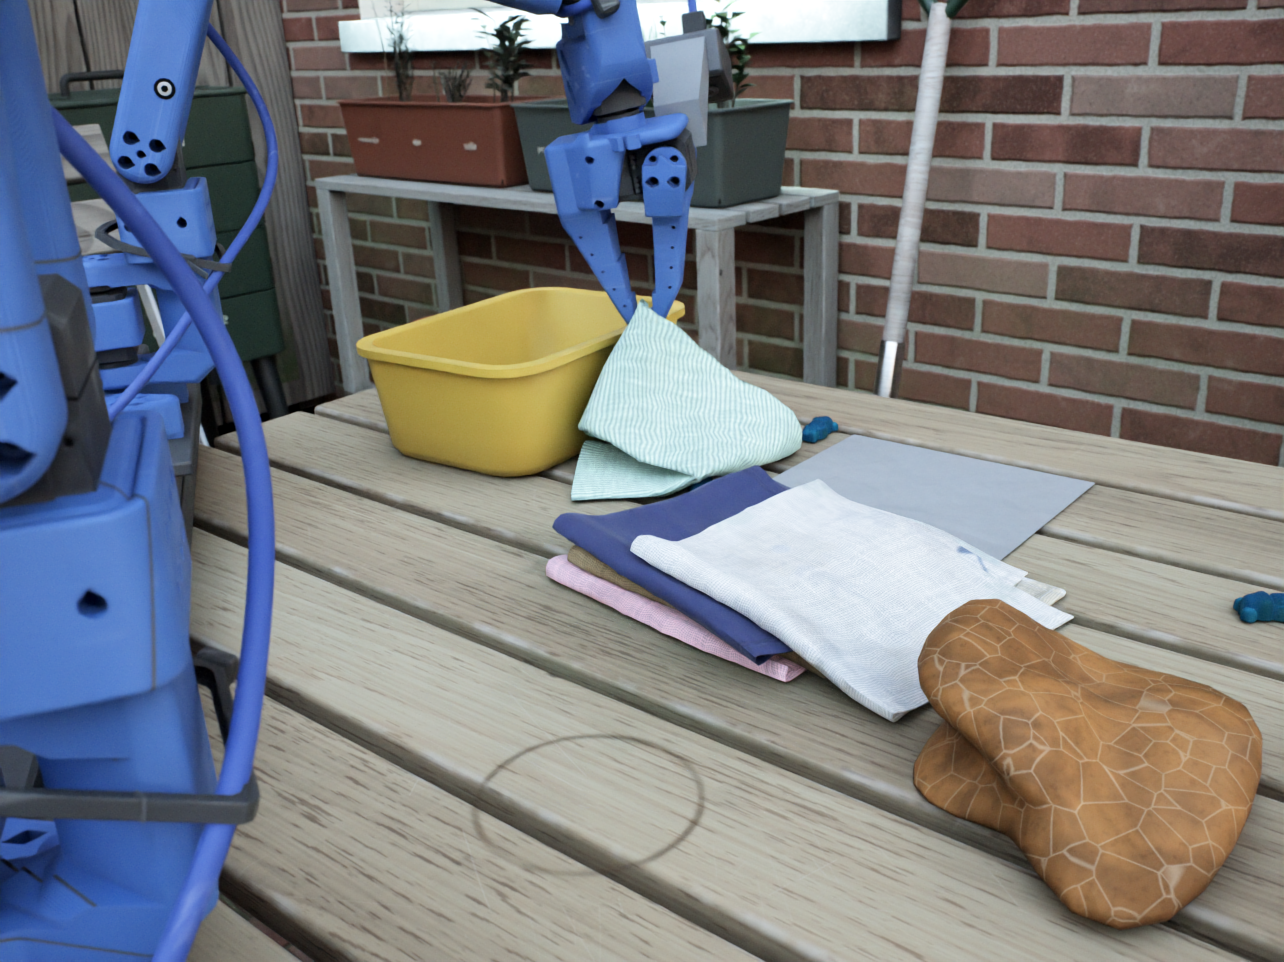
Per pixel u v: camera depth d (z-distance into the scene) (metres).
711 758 0.363
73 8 2.430
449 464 0.607
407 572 0.496
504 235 2.465
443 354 0.660
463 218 2.538
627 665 0.417
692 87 0.579
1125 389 1.673
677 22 1.959
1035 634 0.362
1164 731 0.325
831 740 0.369
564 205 0.568
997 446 0.605
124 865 0.196
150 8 0.467
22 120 0.180
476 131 2.053
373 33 2.496
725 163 1.722
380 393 0.613
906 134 1.784
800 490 0.502
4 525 0.164
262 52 2.743
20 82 0.177
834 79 1.839
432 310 2.708
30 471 0.155
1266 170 1.471
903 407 0.670
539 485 0.582
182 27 0.472
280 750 0.377
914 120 1.681
